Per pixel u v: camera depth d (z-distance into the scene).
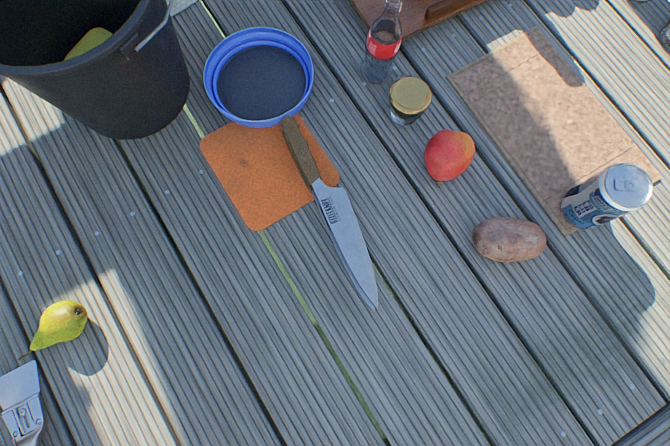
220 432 0.616
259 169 0.706
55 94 0.547
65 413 0.621
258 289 0.664
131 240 0.682
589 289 0.667
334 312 0.657
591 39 0.771
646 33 0.775
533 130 0.725
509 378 0.636
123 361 0.638
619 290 0.667
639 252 0.681
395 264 0.675
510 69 0.753
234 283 0.666
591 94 0.742
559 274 0.672
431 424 0.620
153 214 0.693
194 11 0.782
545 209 0.694
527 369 0.639
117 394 0.627
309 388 0.630
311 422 0.620
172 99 0.684
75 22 0.695
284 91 0.737
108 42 0.490
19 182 0.703
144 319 0.653
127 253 0.677
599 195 0.591
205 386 0.631
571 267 0.675
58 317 0.595
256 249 0.679
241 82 0.741
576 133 0.725
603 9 0.786
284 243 0.682
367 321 0.654
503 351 0.645
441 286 0.667
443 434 0.617
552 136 0.723
